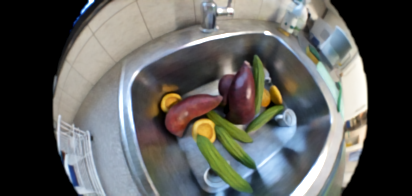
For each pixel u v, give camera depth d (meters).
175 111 0.223
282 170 0.155
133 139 0.110
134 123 0.126
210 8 0.138
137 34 0.166
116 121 0.121
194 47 0.194
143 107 0.176
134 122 0.127
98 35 0.073
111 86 0.151
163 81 0.234
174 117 0.218
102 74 0.170
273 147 0.259
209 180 0.197
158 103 0.258
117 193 0.066
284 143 0.260
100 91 0.149
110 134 0.111
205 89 0.335
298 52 0.203
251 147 0.264
